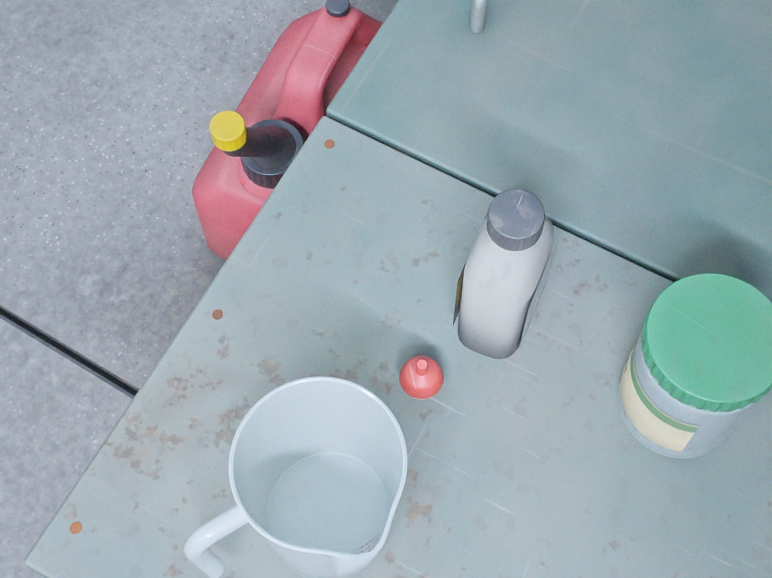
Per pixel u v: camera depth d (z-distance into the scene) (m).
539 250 0.663
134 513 0.708
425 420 0.731
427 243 0.780
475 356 0.748
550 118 0.818
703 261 0.775
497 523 0.706
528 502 0.711
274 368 0.744
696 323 0.646
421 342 0.752
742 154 0.807
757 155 0.807
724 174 0.801
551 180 0.799
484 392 0.739
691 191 0.795
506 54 0.839
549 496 0.713
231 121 0.935
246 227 1.111
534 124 0.816
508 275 0.659
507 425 0.730
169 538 0.702
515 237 0.635
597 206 0.791
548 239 0.677
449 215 0.789
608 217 0.787
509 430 0.729
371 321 0.758
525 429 0.729
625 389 0.705
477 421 0.731
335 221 0.786
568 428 0.730
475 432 0.728
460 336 0.742
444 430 0.729
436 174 0.801
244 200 1.078
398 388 0.739
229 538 0.702
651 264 0.775
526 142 0.810
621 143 0.810
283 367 0.745
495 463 0.720
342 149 0.809
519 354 0.749
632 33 0.847
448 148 0.808
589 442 0.726
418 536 0.702
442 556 0.698
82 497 0.711
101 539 0.701
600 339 0.753
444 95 0.825
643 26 0.849
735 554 0.700
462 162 0.804
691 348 0.640
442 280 0.769
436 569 0.695
